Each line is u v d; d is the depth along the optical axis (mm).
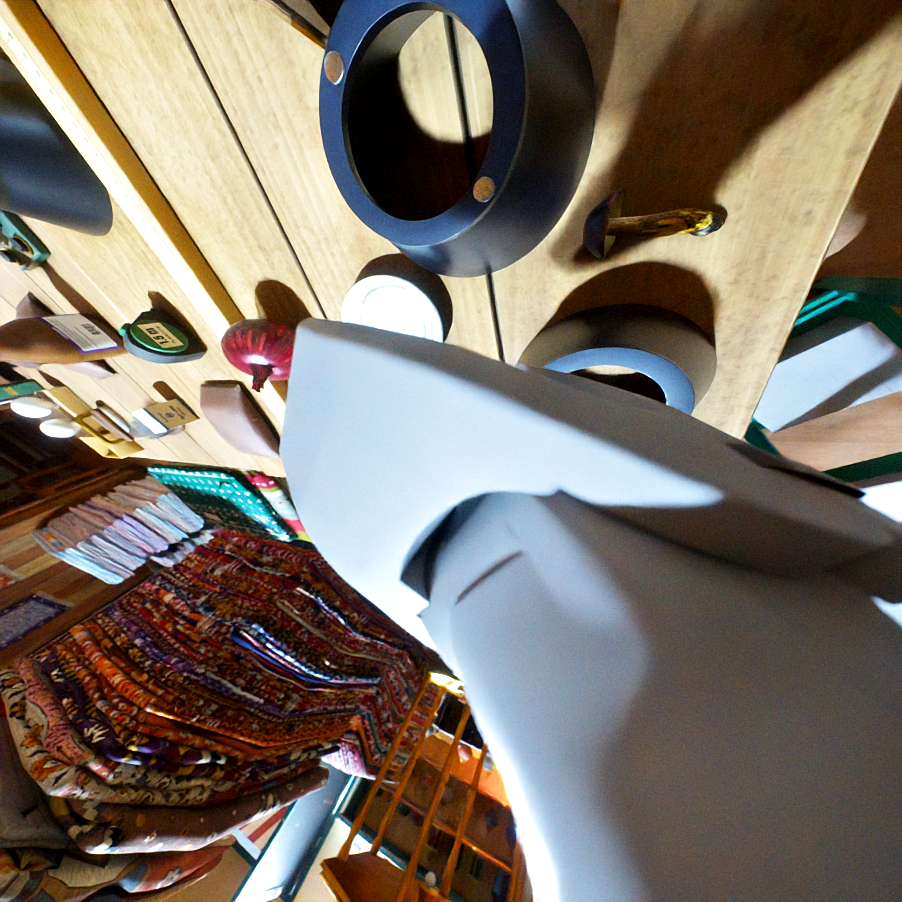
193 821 843
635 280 192
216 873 2799
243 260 288
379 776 1218
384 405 52
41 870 636
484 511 58
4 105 236
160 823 766
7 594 2807
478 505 61
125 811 724
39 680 878
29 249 400
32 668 917
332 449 68
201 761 840
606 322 191
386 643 1543
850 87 125
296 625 1091
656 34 132
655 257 181
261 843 3480
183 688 818
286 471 99
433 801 1038
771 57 127
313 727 1219
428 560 77
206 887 2737
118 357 542
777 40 124
